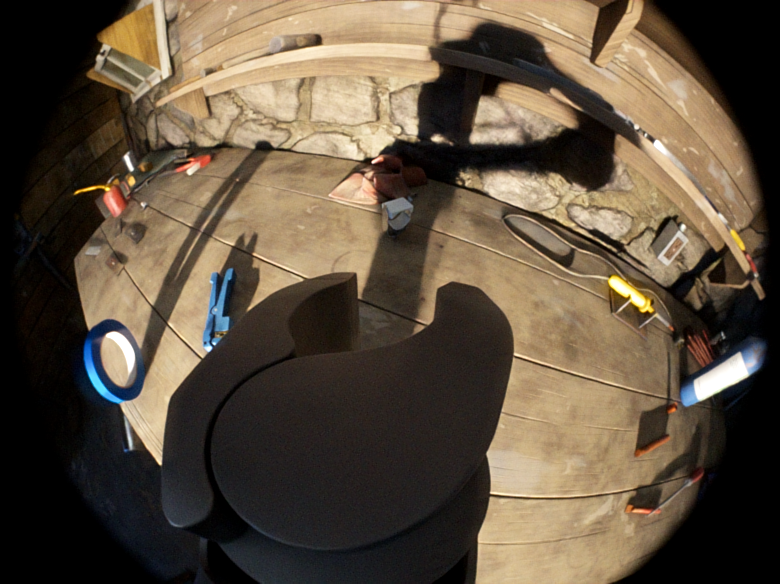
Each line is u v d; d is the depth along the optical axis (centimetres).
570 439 21.0
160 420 18.2
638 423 19.8
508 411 24.3
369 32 29.7
